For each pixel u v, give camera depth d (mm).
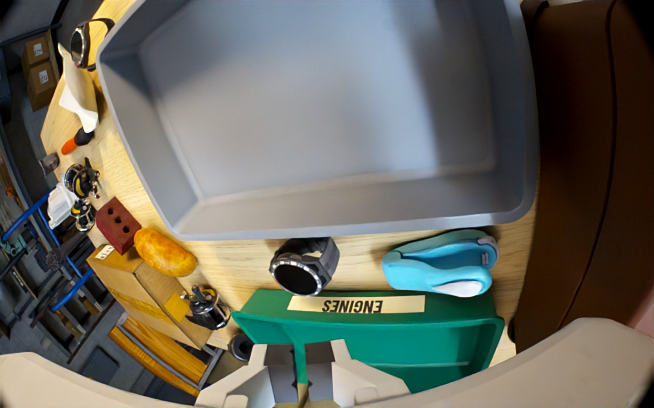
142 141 213
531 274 185
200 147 241
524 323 194
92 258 458
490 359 221
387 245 244
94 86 239
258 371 69
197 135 233
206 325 367
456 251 198
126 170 308
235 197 261
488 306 203
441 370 333
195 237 237
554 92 94
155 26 165
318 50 162
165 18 160
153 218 347
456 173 178
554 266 132
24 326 1073
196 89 205
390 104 170
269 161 227
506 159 143
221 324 380
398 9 129
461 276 175
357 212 181
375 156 196
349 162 205
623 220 51
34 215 1106
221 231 221
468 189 161
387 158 194
